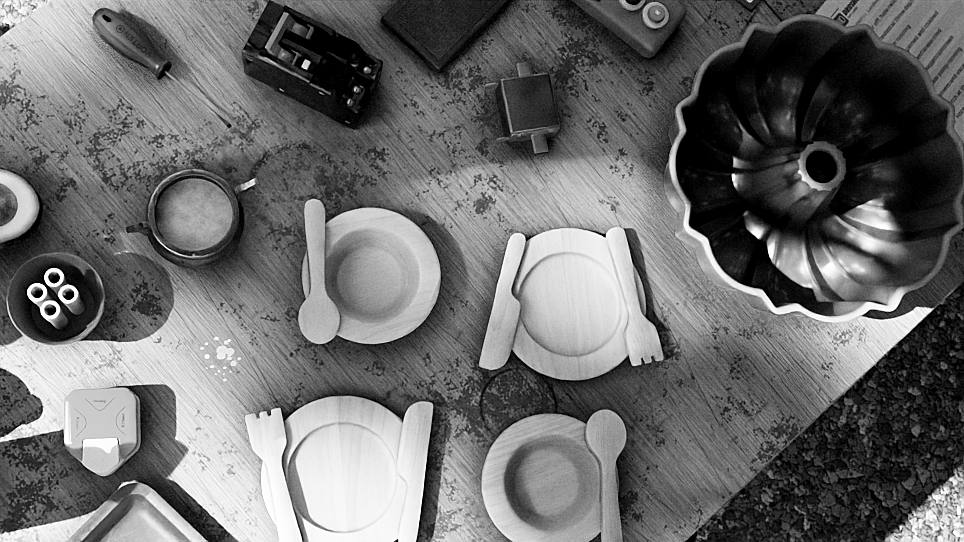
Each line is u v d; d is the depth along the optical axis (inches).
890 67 51.42
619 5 52.25
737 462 51.33
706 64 49.33
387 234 49.67
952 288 53.62
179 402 48.77
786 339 52.33
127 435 47.03
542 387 50.71
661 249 52.17
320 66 48.74
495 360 49.95
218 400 48.97
